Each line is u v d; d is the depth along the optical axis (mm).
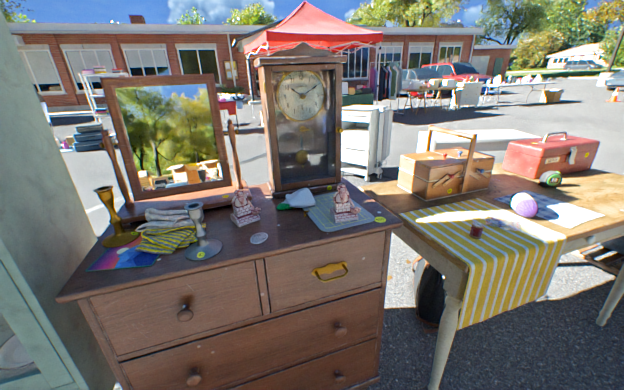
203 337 729
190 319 651
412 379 1165
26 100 707
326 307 830
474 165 1090
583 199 1043
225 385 815
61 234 758
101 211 2856
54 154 785
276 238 711
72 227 813
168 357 712
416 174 1106
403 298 1587
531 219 921
